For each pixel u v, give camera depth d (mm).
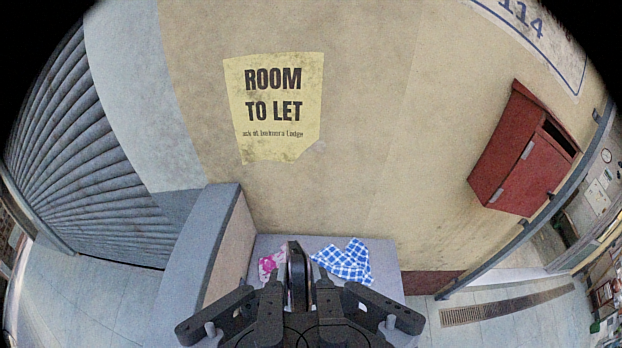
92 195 620
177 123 351
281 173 508
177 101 301
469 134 347
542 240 1788
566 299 1193
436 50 205
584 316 929
